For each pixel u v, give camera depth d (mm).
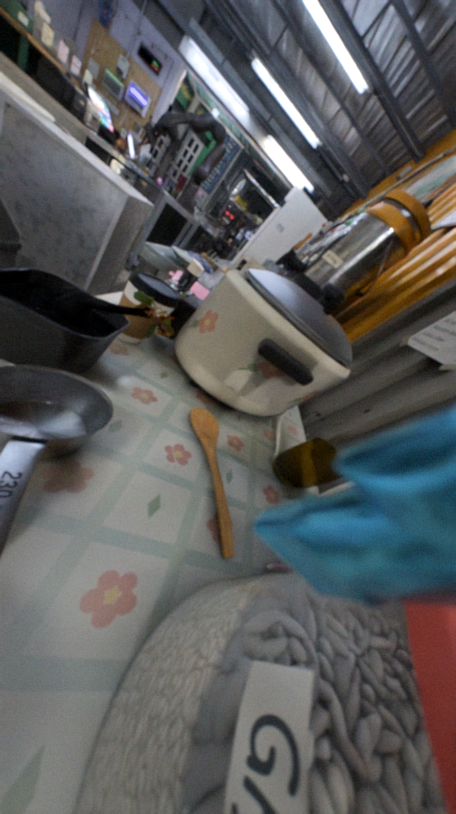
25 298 193
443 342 459
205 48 3352
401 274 827
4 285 185
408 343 529
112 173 1168
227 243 5017
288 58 2908
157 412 287
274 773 60
